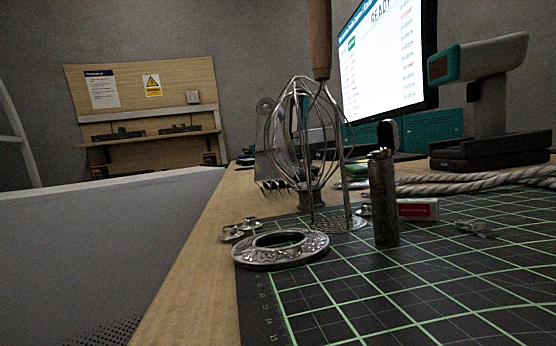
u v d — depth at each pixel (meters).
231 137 2.497
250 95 2.479
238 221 0.353
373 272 0.175
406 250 0.201
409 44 0.601
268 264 0.195
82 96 2.298
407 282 0.160
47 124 2.302
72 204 1.137
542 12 1.848
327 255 0.209
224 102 2.456
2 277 1.084
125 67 2.314
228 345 0.133
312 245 0.213
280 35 2.457
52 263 1.128
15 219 1.080
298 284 0.172
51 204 1.112
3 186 2.318
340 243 0.229
